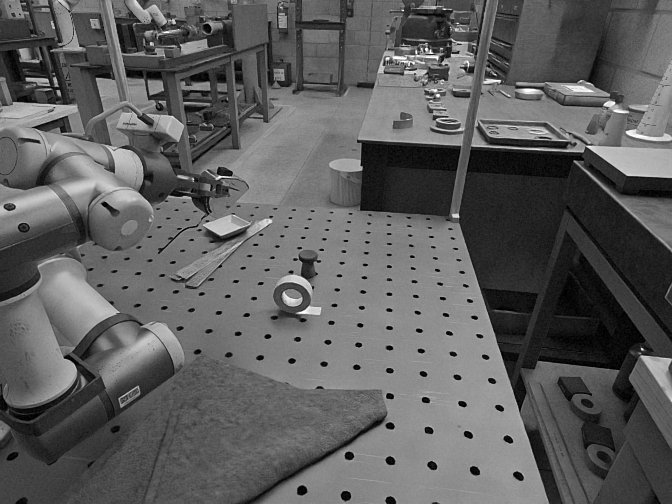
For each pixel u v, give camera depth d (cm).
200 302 82.1
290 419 58.9
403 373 67.6
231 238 103.7
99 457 54.0
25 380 41.3
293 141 427.9
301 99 606.2
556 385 124.9
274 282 88.4
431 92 162.1
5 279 36.3
